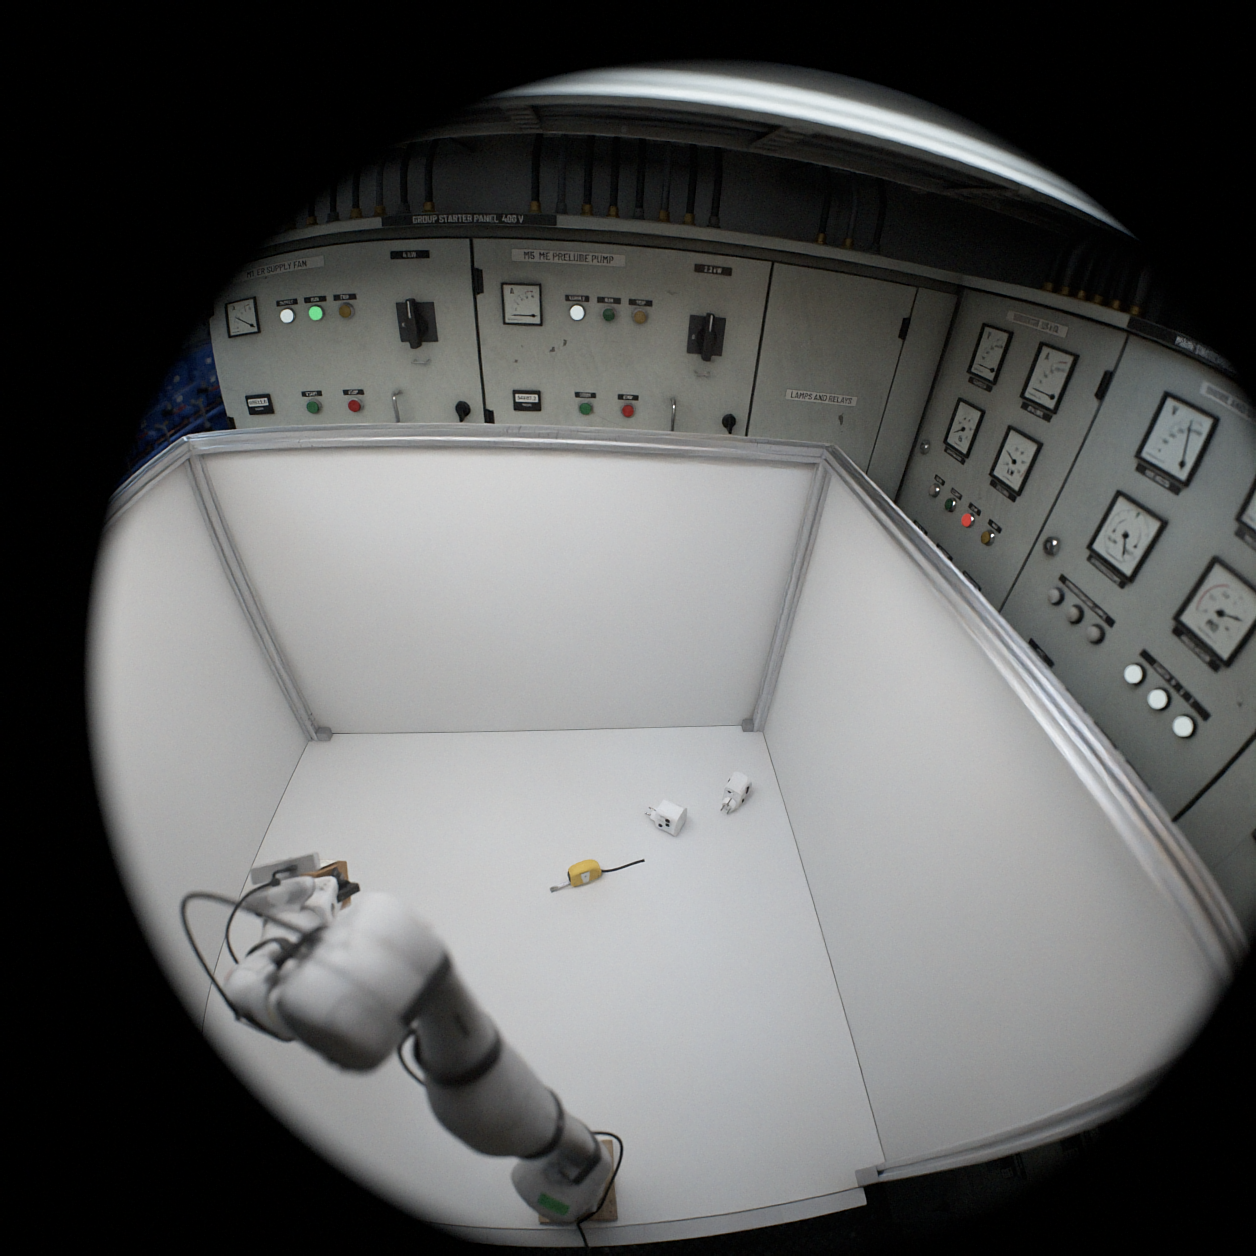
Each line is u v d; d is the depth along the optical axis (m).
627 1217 0.708
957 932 0.665
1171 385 0.586
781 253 0.924
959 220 1.211
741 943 1.080
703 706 1.483
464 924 1.042
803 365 1.049
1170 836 0.379
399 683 1.285
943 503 1.109
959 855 0.668
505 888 1.112
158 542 0.788
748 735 1.528
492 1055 0.409
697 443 0.975
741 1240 1.204
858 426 1.148
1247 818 0.515
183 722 0.868
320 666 1.217
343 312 0.847
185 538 0.863
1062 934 0.494
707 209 1.153
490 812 1.248
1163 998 0.371
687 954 1.051
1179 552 0.606
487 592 1.155
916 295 0.981
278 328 0.846
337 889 0.751
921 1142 0.702
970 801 0.649
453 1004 0.389
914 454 1.213
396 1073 0.820
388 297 0.857
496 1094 0.409
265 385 0.906
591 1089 0.850
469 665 1.279
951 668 0.689
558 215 0.809
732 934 1.092
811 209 1.175
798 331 1.004
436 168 1.001
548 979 0.984
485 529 1.059
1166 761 0.630
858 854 0.953
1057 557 0.813
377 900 0.361
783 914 1.137
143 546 0.748
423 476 0.969
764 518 1.127
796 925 1.120
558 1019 0.931
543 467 0.994
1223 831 0.546
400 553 1.064
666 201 0.905
